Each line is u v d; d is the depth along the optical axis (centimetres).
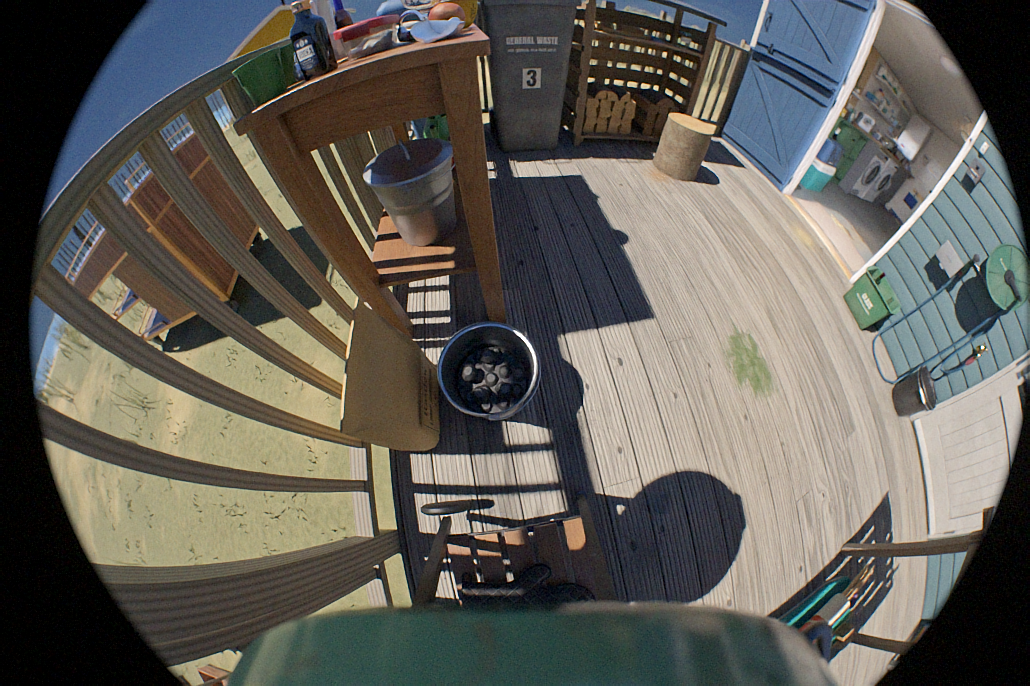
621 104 147.0
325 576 31.5
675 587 56.7
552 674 5.4
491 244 67.0
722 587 54.0
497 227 126.3
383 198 62.4
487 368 77.5
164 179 14.7
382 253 79.0
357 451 65.9
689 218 135.0
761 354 95.8
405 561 61.7
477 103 37.0
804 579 47.2
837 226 152.8
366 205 94.8
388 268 76.0
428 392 74.9
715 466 75.7
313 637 5.7
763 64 120.2
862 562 40.3
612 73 152.8
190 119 16.2
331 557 35.9
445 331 100.2
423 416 67.0
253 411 32.4
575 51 117.3
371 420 50.1
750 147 176.7
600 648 6.6
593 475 76.7
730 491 71.1
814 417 80.3
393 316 84.5
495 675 5.3
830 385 86.6
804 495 65.5
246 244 104.3
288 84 29.1
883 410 76.1
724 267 118.3
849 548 44.4
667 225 130.5
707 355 95.8
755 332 100.7
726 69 148.0
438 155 60.3
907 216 186.0
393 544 61.0
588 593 43.5
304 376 49.9
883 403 78.0
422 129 134.0
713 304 107.4
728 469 74.9
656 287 110.9
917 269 64.5
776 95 127.1
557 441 82.0
